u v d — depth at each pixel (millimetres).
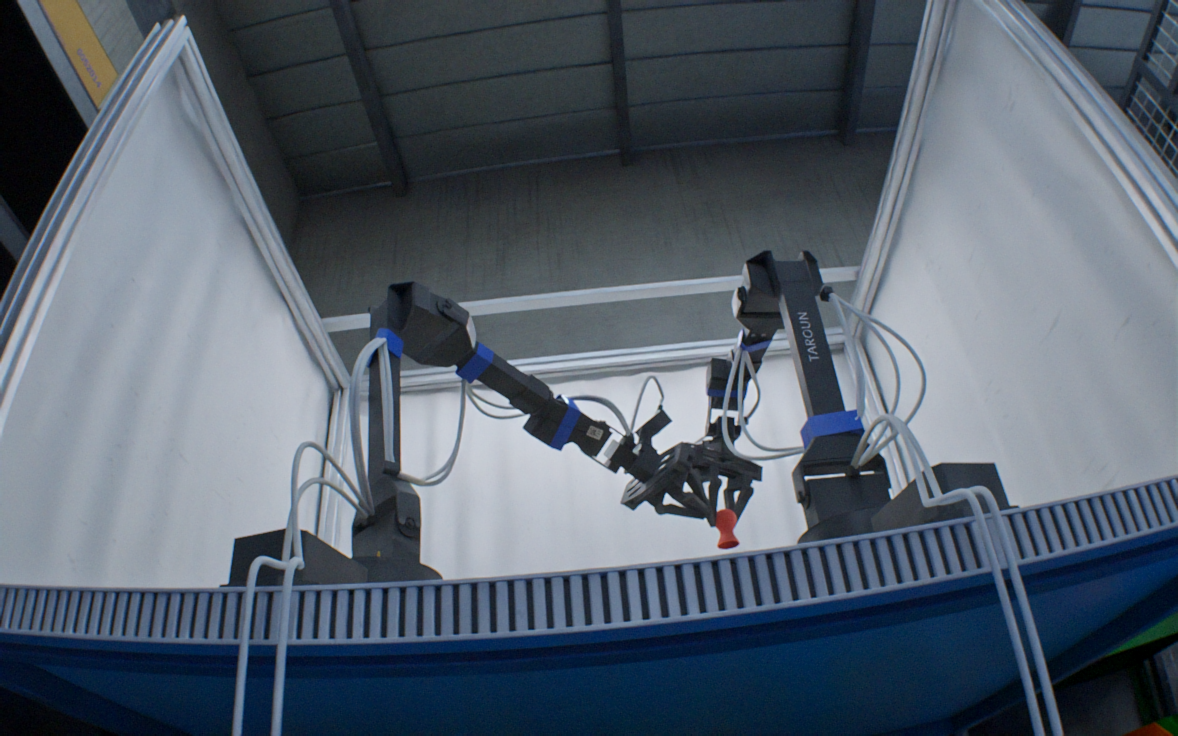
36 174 1371
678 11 3016
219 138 1338
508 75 3246
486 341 3034
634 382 2038
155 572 1056
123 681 707
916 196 1563
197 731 950
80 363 940
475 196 3556
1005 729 1947
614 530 1799
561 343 2989
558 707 807
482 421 1997
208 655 517
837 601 477
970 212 1319
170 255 1218
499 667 520
